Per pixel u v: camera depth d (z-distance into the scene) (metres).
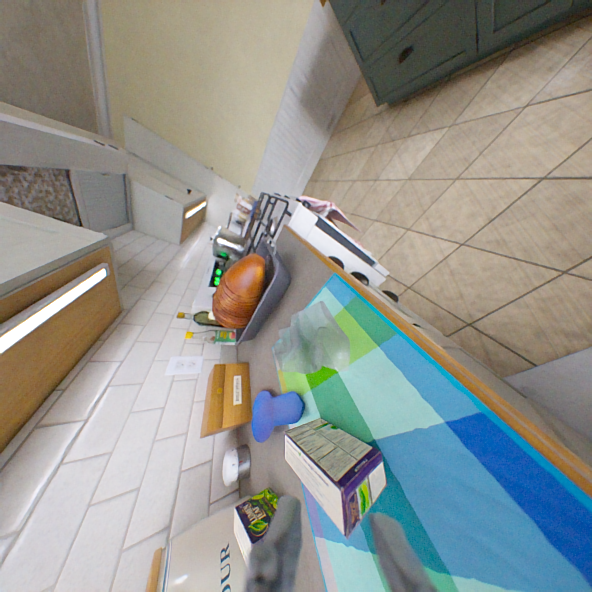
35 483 0.242
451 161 0.804
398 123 1.149
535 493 0.077
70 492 0.252
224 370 0.437
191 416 0.416
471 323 0.620
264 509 0.217
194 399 0.450
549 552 0.070
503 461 0.086
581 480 0.069
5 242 0.250
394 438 0.132
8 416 0.247
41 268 0.248
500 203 0.625
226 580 0.197
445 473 0.103
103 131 1.479
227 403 0.378
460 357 0.370
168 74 1.397
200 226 1.638
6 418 0.244
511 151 0.629
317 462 0.122
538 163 0.564
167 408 0.403
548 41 0.605
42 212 0.454
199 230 1.530
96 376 0.377
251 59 1.475
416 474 0.115
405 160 1.033
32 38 0.881
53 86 1.039
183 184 1.494
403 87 1.028
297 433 0.162
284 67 1.566
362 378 0.167
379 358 0.157
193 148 1.770
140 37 1.241
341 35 1.529
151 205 0.889
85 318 0.370
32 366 0.269
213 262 1.018
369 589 0.122
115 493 0.273
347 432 0.168
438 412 0.113
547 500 0.074
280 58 1.521
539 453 0.078
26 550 0.204
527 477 0.079
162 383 0.438
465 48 0.734
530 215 0.555
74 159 0.498
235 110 1.668
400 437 0.128
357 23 0.887
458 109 0.830
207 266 0.944
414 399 0.126
